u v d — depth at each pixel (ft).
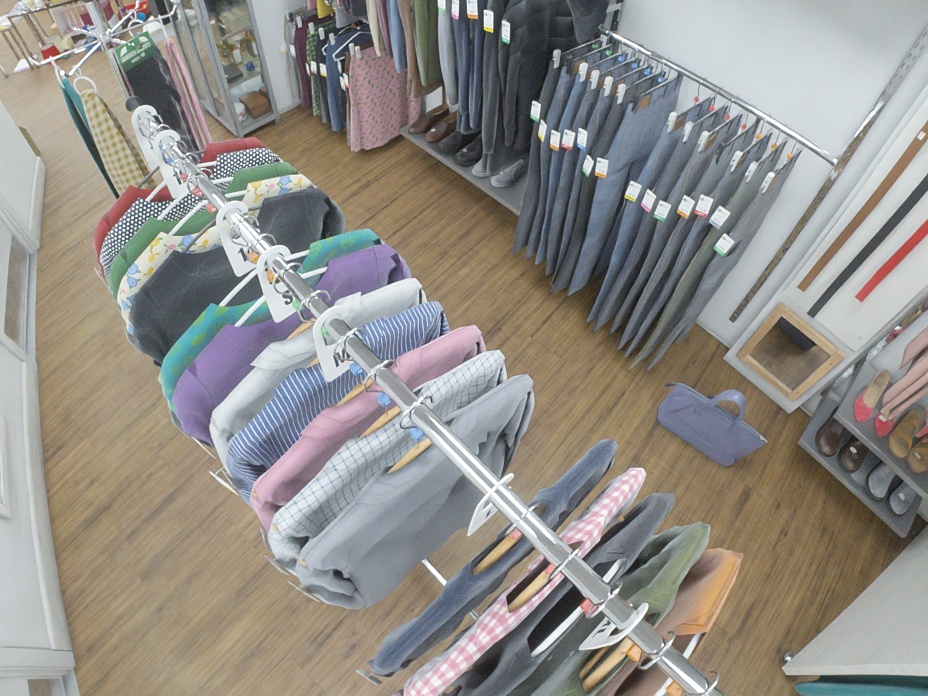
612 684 2.017
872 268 4.995
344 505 2.636
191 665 5.408
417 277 8.492
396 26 6.569
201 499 6.506
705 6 4.981
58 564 5.893
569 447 7.007
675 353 7.818
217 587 5.927
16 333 7.434
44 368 7.472
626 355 7.332
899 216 4.324
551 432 7.119
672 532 2.590
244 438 2.399
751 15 4.661
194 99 4.275
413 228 9.069
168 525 6.297
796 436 7.094
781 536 6.325
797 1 4.204
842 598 5.837
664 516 2.260
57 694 4.879
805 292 5.905
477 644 1.886
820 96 4.644
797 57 4.577
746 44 4.920
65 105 11.749
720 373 7.644
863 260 4.937
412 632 1.950
